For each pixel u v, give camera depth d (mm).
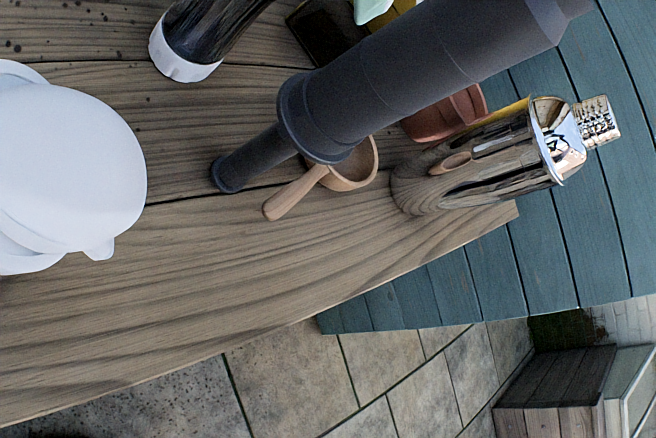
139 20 299
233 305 297
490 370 2122
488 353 2145
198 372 1112
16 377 185
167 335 258
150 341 249
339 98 201
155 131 290
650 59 619
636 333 2061
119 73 278
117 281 245
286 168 365
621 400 1599
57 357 206
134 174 105
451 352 1916
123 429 918
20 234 78
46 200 80
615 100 688
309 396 1334
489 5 140
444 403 1790
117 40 283
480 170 361
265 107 366
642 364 1801
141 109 285
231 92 344
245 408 1172
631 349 2036
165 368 250
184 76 302
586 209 766
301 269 347
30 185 77
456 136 388
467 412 1894
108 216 95
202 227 297
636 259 698
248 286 310
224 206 314
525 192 359
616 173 711
